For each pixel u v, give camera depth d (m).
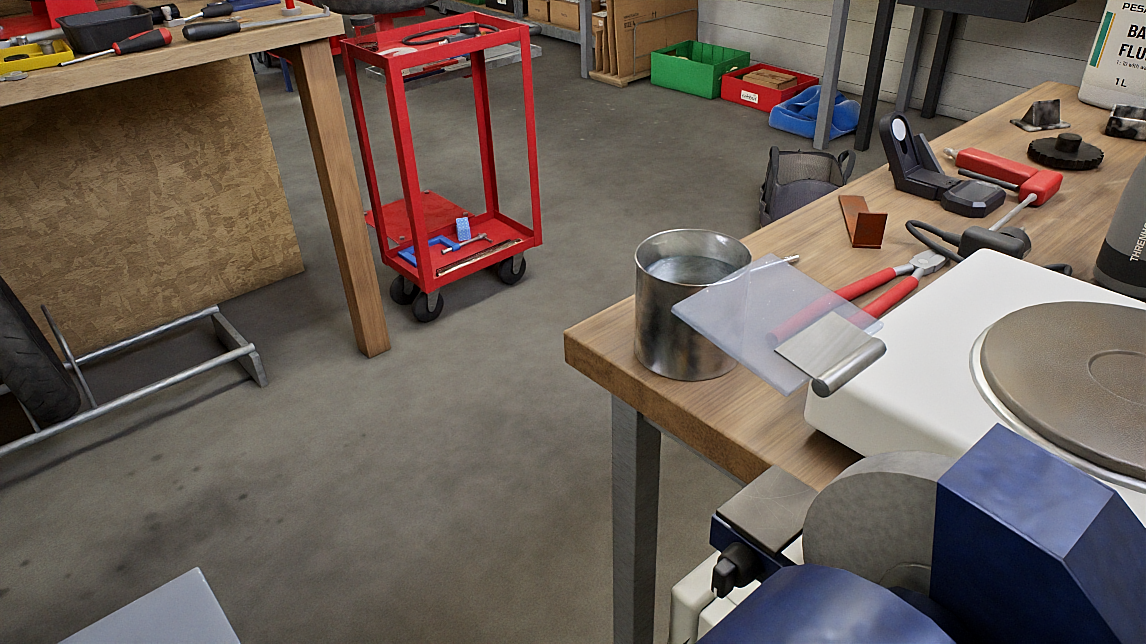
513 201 2.978
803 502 0.426
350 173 1.897
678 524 1.634
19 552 1.638
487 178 2.481
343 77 4.428
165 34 1.499
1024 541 0.284
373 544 1.621
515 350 2.172
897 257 0.778
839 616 0.287
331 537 1.640
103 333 2.248
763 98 3.664
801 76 3.780
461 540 1.621
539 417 1.933
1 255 2.004
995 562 0.298
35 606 1.524
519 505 1.695
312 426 1.937
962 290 0.609
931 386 0.514
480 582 1.532
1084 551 0.283
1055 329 0.542
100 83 1.448
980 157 0.925
